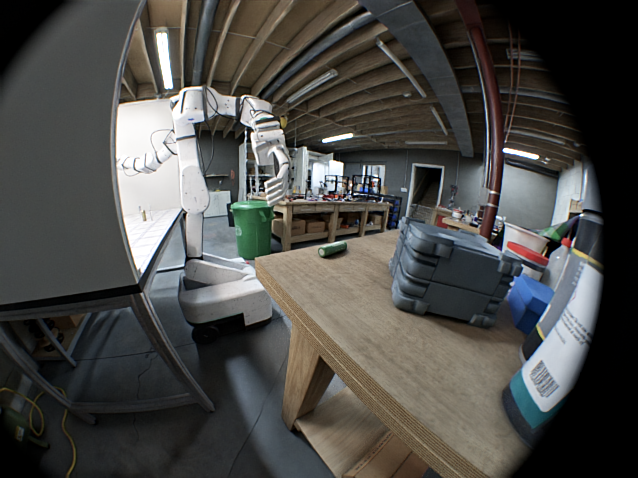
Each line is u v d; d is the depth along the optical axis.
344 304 0.167
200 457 0.343
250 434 0.484
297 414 0.375
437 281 0.122
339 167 4.843
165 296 1.394
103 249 0.211
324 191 3.731
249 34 0.964
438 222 3.318
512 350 0.052
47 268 0.147
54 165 0.114
